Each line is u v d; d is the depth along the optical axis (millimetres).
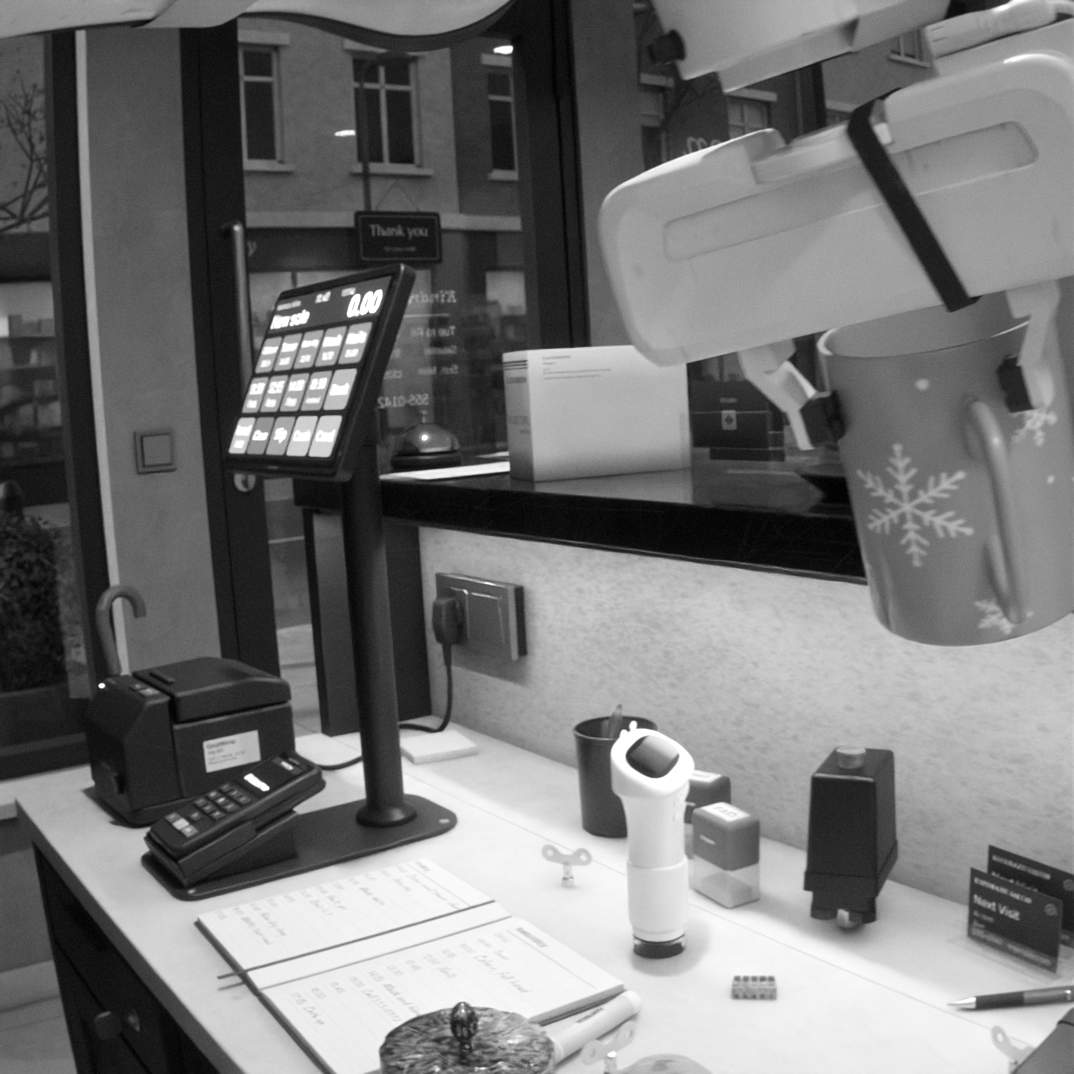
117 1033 1000
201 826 1050
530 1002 799
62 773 2394
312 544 1462
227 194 2475
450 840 1130
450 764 1359
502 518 1097
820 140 407
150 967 890
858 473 480
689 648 1145
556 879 1026
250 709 1254
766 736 1073
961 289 402
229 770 1239
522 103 2892
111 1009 1100
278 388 1130
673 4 390
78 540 2434
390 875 1031
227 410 2517
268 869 1060
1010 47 369
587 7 2935
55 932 1282
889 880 969
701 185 425
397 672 1536
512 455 1197
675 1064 602
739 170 423
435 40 455
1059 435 452
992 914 820
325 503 1395
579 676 1294
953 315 512
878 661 958
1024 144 371
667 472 1166
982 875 826
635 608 1204
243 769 1249
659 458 1179
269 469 1096
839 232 417
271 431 1115
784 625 1040
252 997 835
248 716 1249
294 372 1114
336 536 1473
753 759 1090
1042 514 453
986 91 368
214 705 1225
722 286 450
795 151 401
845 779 857
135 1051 1063
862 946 859
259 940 909
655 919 862
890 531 475
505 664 1410
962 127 377
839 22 367
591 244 2996
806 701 1028
